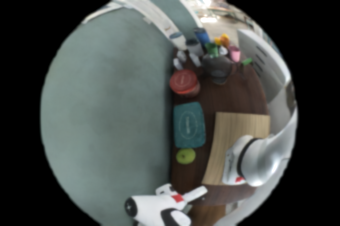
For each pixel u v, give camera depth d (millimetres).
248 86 285
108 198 109
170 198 172
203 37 343
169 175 415
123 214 102
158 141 372
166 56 515
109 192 126
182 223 59
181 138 348
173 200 165
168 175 406
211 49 336
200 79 427
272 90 356
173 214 92
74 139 96
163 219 72
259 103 242
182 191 331
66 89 74
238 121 286
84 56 97
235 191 191
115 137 207
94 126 155
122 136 228
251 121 250
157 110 388
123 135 231
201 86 417
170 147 453
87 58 110
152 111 358
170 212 97
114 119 211
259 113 238
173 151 415
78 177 64
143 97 319
